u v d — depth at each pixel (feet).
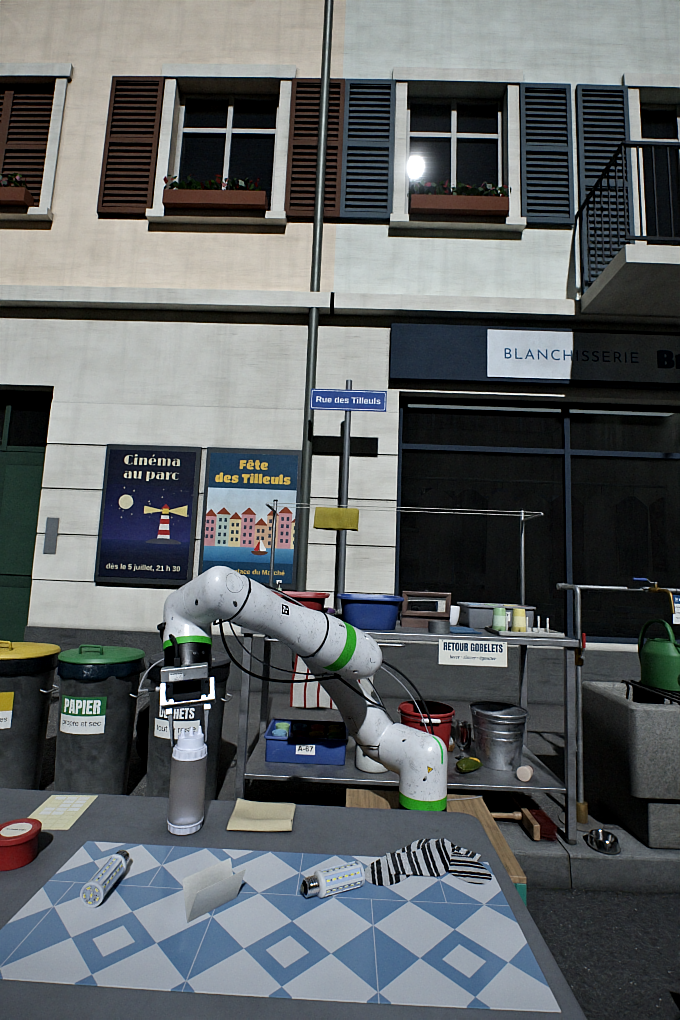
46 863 2.758
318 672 4.615
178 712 7.165
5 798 3.498
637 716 6.910
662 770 6.813
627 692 8.389
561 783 7.210
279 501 15.676
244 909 2.444
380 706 4.957
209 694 3.384
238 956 2.139
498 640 7.156
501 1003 1.946
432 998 1.959
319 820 3.385
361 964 2.122
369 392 14.926
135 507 15.731
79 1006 1.862
